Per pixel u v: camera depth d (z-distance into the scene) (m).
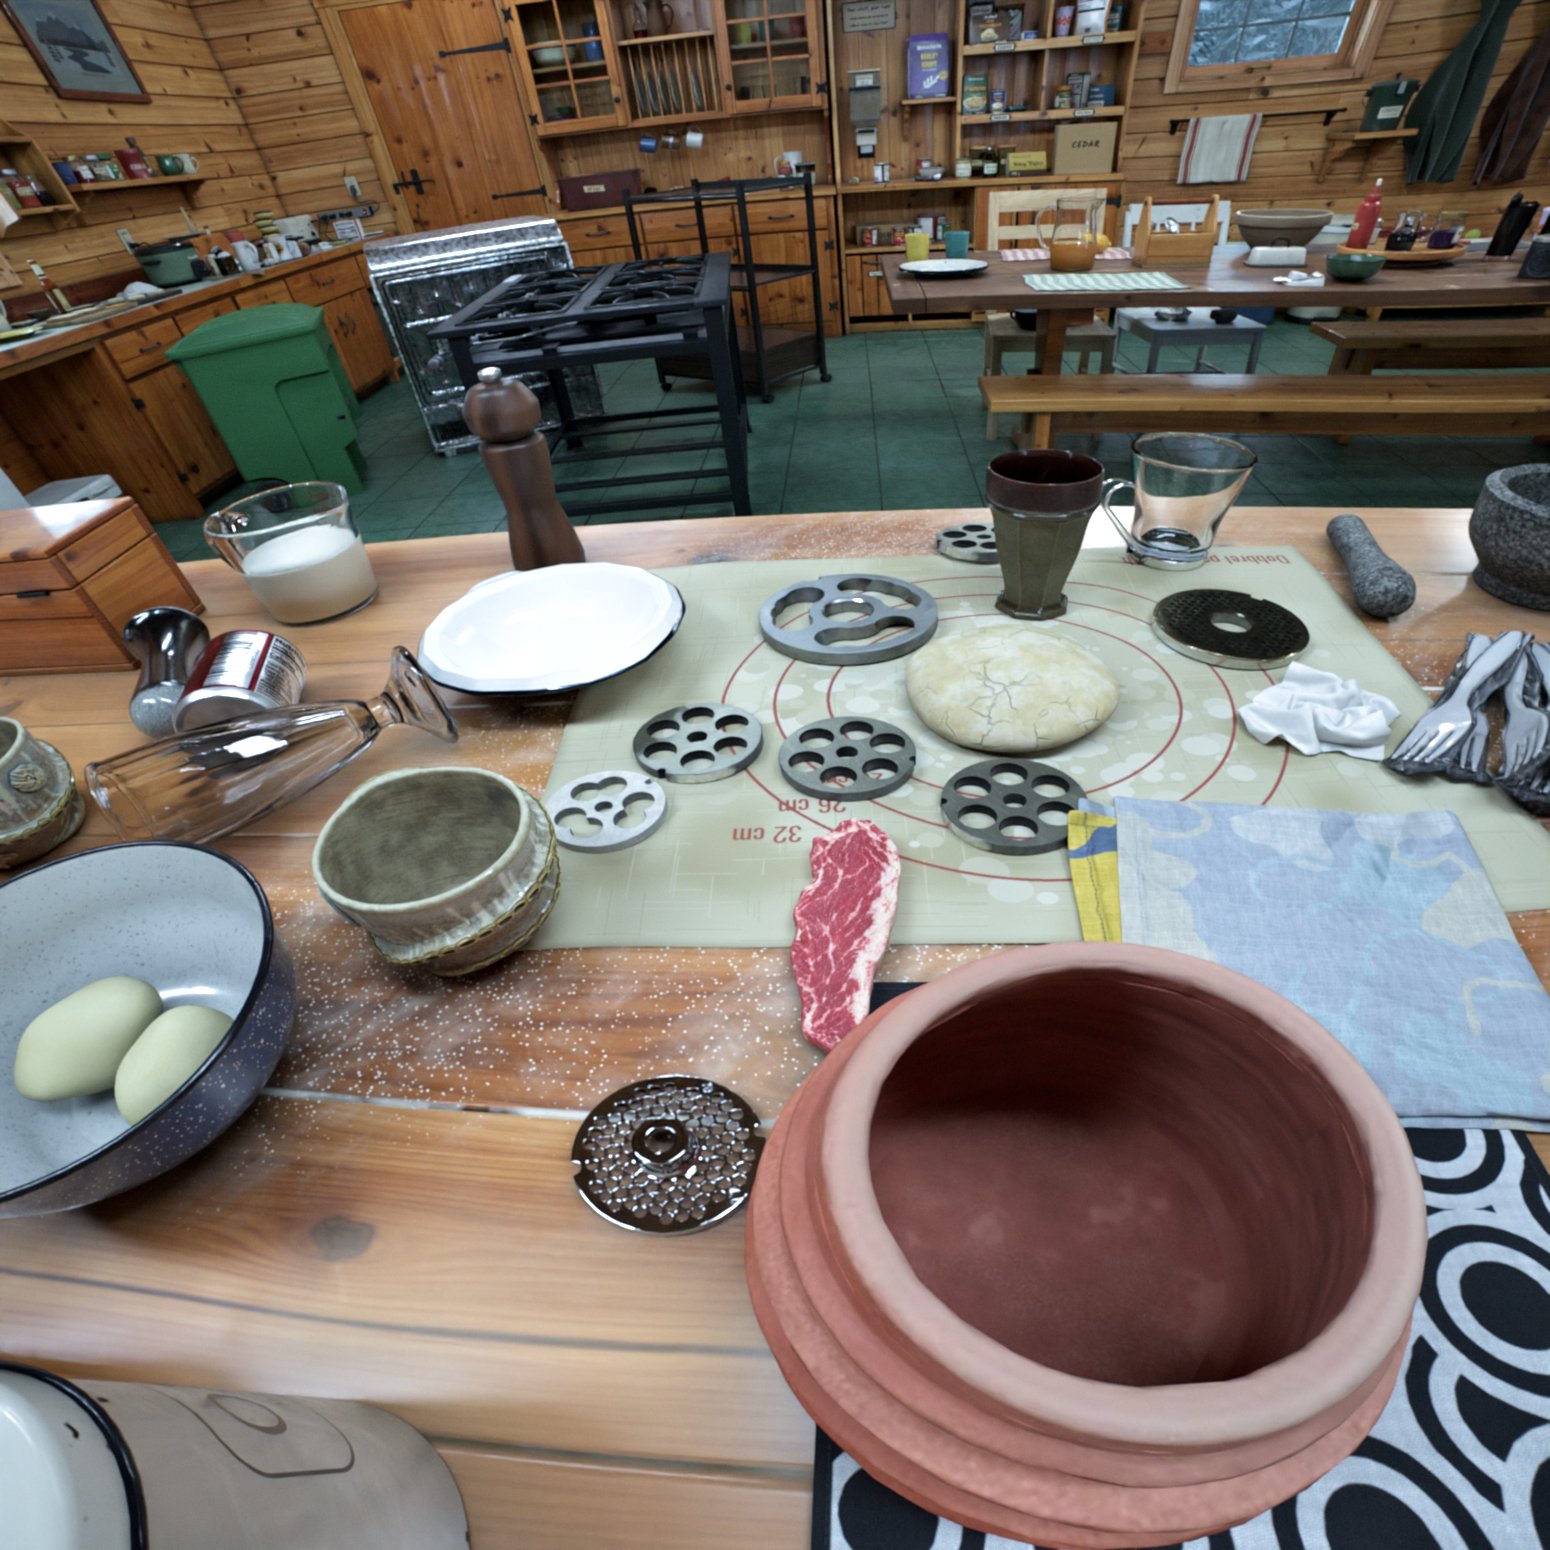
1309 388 2.221
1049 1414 0.129
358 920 0.330
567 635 0.587
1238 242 4.393
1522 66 3.714
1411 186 4.131
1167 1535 0.159
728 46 3.670
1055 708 0.445
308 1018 0.366
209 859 0.348
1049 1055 0.279
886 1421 0.162
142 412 3.009
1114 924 0.365
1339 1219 0.172
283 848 0.455
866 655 0.532
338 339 4.210
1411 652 0.508
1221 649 0.507
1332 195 4.197
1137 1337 0.232
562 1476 0.226
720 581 0.641
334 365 3.217
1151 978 0.198
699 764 0.478
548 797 0.468
